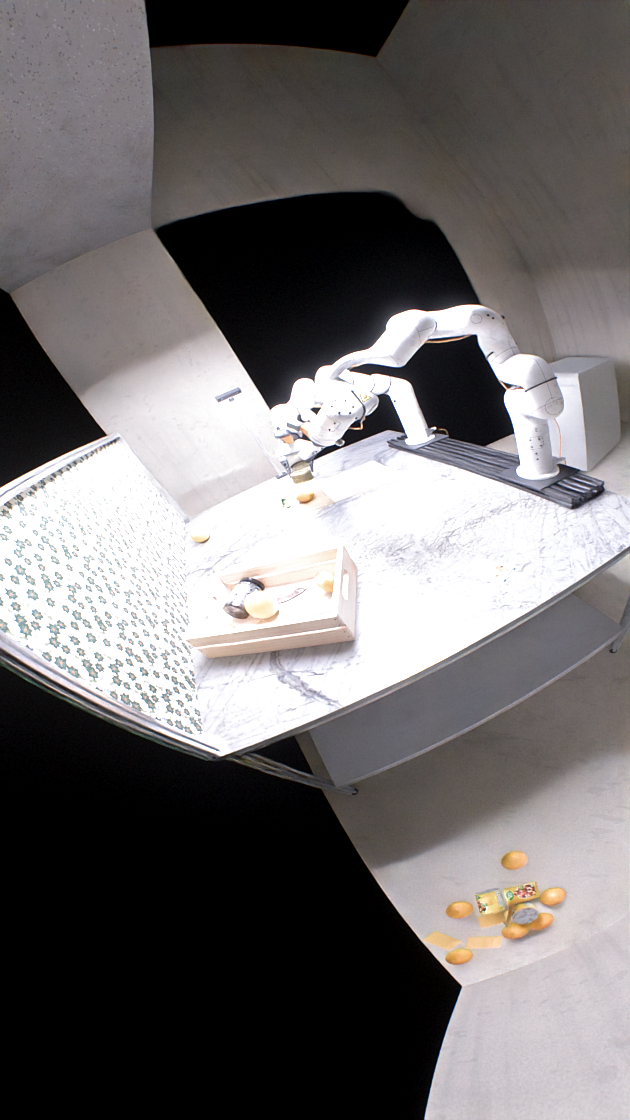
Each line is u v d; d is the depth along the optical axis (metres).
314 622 0.708
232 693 0.742
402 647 0.692
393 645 0.704
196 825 0.502
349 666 0.699
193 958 0.172
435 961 0.416
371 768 0.991
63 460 0.768
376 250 1.635
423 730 1.043
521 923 0.447
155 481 1.602
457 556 0.847
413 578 0.841
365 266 1.716
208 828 0.520
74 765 0.393
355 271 1.729
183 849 0.417
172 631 0.885
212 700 0.743
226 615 0.973
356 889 0.668
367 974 0.276
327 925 0.430
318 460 1.815
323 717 0.628
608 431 2.126
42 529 0.584
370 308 1.958
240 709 0.698
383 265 1.738
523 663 1.100
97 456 1.087
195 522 1.721
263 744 0.629
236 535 1.398
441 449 1.328
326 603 0.868
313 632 0.744
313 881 0.585
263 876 0.490
